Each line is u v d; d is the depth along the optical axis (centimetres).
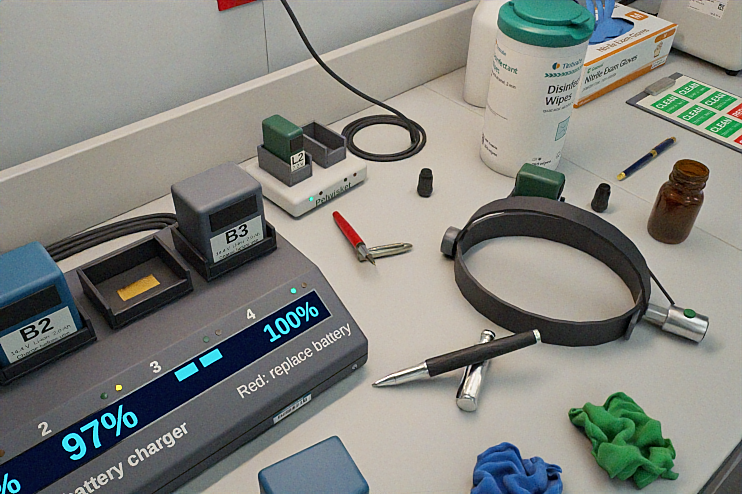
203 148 83.4
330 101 94.1
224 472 55.4
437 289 71.9
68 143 76.3
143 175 79.5
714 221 81.4
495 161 87.3
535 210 65.9
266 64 89.3
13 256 52.2
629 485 55.2
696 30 109.8
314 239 77.6
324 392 61.6
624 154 92.0
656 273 74.3
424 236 78.4
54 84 71.8
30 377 53.0
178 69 80.9
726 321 69.1
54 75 71.3
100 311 57.9
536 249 77.0
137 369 54.1
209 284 61.1
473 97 100.2
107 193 77.5
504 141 84.7
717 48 108.3
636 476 54.2
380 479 55.2
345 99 95.9
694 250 77.3
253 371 57.0
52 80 71.4
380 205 82.6
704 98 103.3
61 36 69.7
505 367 64.1
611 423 56.4
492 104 84.0
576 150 92.6
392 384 61.8
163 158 80.2
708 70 111.3
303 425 58.9
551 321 64.4
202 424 53.9
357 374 63.2
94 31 71.8
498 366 64.2
